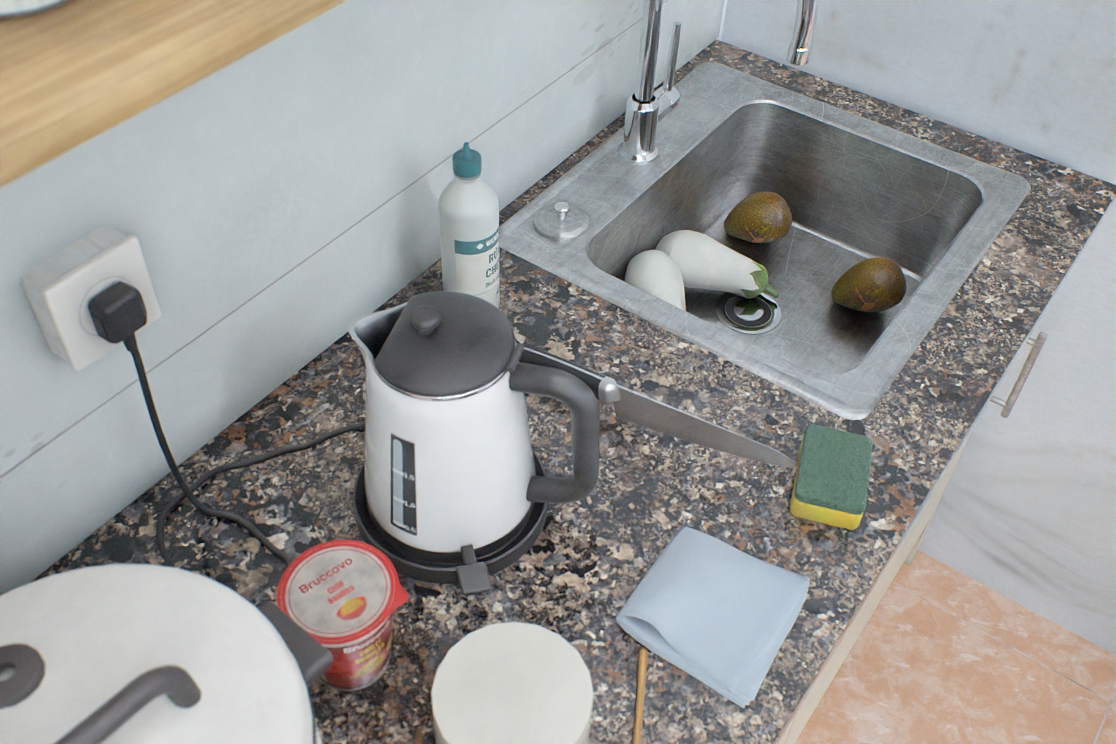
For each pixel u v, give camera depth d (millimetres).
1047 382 1701
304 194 1044
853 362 1438
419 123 1143
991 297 1276
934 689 1890
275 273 1061
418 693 914
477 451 902
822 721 1843
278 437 1100
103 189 850
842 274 1559
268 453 1077
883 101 1559
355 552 880
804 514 1042
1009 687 1898
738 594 971
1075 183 1435
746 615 964
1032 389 1725
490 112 1244
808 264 1572
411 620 961
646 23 1311
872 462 1100
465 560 957
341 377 1159
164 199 904
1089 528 1818
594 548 1018
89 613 686
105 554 999
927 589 2029
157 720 633
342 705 905
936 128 1515
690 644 944
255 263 1031
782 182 1611
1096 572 1864
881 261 1457
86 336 857
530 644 831
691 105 1534
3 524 919
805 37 1200
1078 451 1742
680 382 1168
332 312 1165
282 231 1042
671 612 945
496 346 884
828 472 1048
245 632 686
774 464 1032
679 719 904
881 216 1545
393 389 865
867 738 1825
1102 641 1947
